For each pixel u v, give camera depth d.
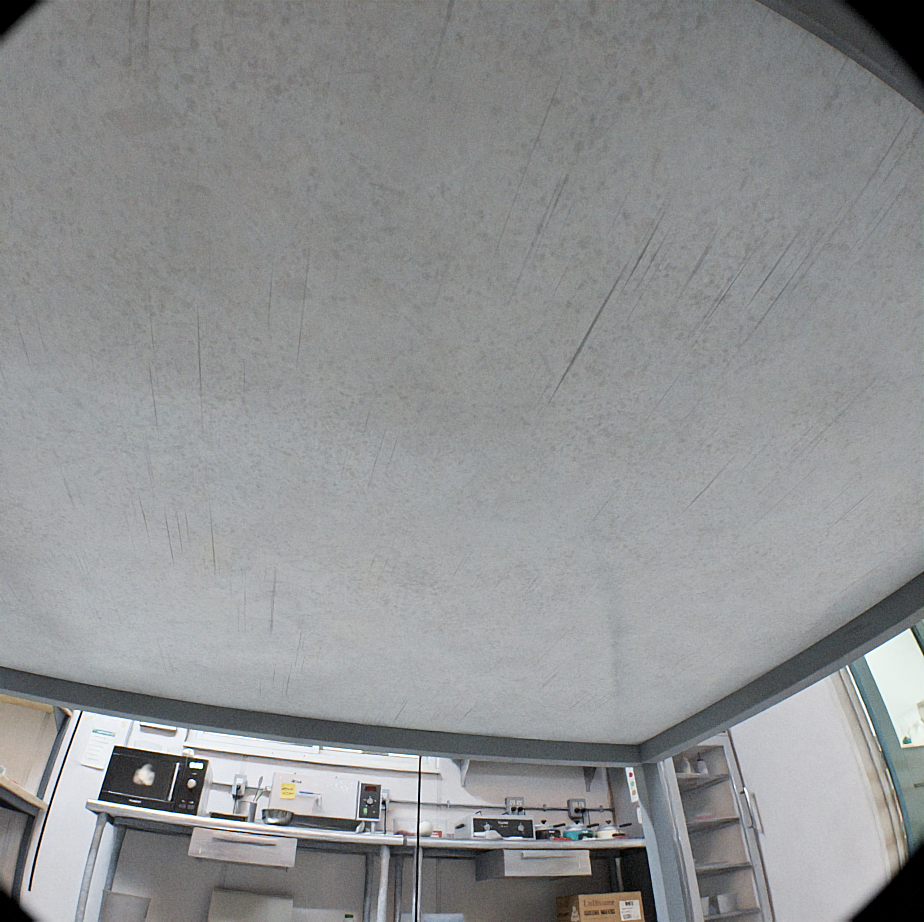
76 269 0.361
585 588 0.674
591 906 2.591
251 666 0.865
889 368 0.418
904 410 0.452
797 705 2.833
